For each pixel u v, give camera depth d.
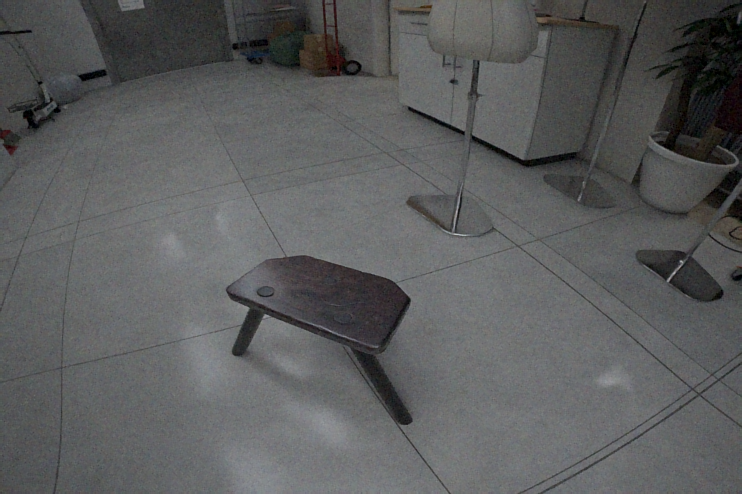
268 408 0.870
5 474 0.674
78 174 2.043
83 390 0.874
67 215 1.647
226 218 1.557
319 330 0.674
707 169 1.244
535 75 1.461
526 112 1.623
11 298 1.169
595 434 0.756
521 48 0.918
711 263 1.232
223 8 4.404
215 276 1.272
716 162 1.343
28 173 2.158
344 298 0.732
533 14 0.870
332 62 3.839
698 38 1.151
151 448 0.750
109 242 1.448
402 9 1.953
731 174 1.627
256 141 2.227
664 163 1.365
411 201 1.591
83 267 1.319
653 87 1.378
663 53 1.236
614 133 1.693
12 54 3.468
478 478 0.696
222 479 0.697
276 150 2.098
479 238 1.404
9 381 0.876
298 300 0.730
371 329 0.669
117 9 3.919
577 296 1.146
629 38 1.127
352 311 0.705
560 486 0.659
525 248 1.349
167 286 1.233
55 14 3.634
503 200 1.613
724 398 0.788
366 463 0.744
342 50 3.979
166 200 1.702
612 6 1.333
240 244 1.412
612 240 1.371
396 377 0.945
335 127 2.362
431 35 1.046
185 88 3.720
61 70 4.116
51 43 3.830
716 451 0.684
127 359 0.978
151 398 0.875
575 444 0.741
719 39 1.199
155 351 1.008
